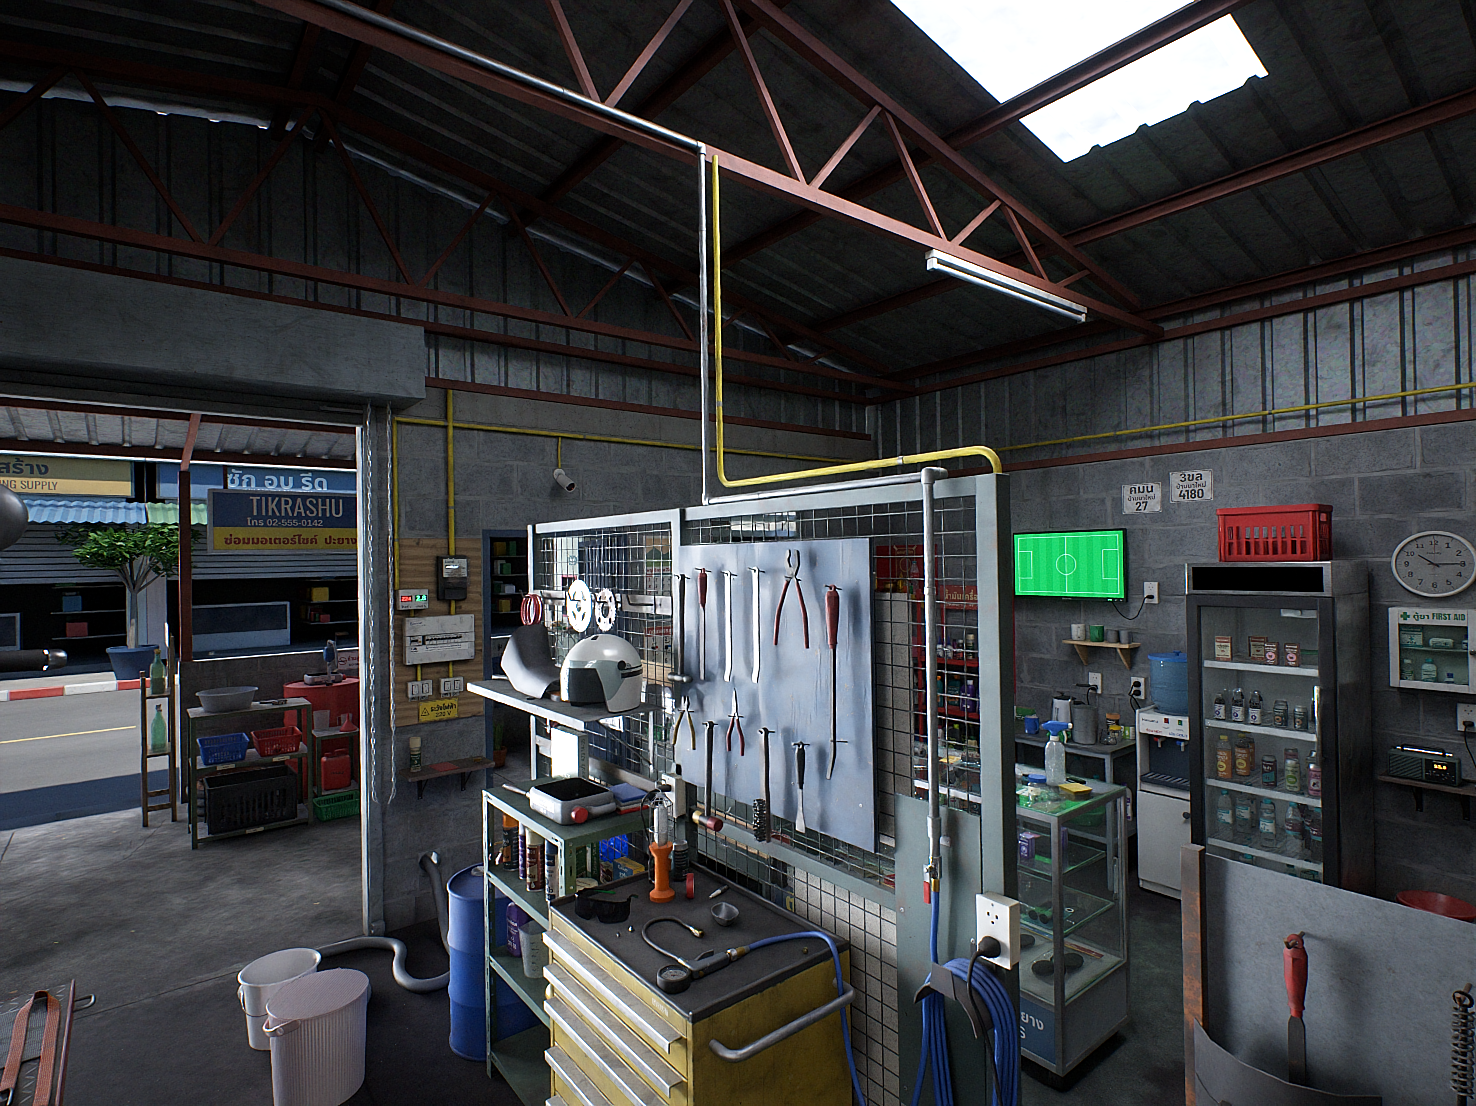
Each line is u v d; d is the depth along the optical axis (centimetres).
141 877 456.7
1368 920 107.3
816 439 575.0
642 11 275.6
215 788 510.6
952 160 316.4
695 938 189.5
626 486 472.7
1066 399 491.8
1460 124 282.6
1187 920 123.4
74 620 1424.3
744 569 210.7
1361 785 351.1
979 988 147.5
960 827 160.6
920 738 539.8
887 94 301.8
